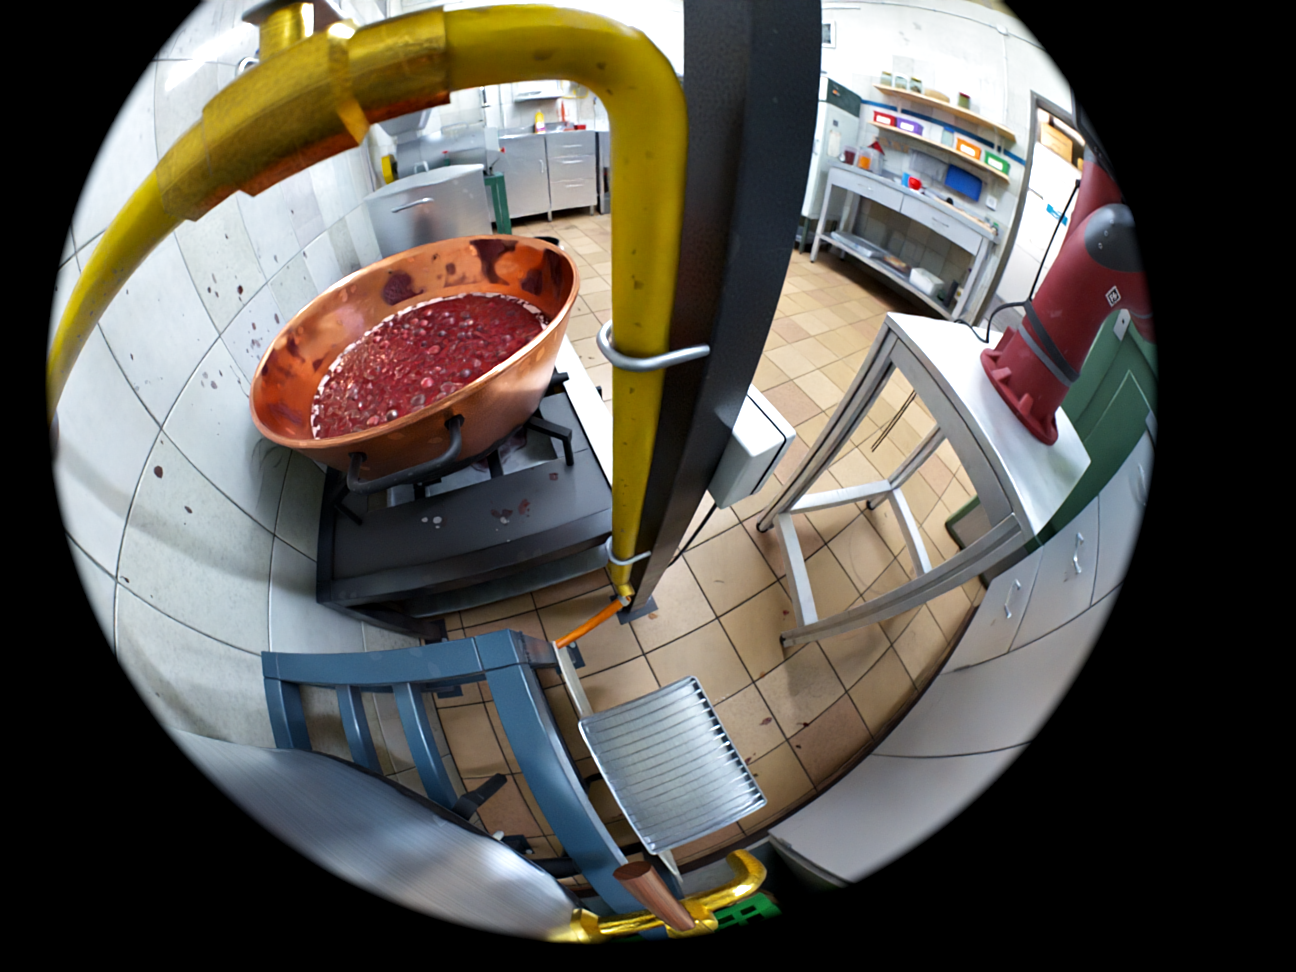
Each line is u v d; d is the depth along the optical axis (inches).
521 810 11.47
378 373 19.28
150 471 4.19
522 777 14.40
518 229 111.18
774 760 13.87
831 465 37.59
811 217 84.74
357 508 17.65
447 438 12.45
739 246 4.35
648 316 5.00
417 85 1.99
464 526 17.42
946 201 44.00
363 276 22.24
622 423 6.90
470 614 26.35
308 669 6.55
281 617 9.53
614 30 2.14
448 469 15.06
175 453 6.14
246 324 13.51
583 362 53.82
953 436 9.75
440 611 22.28
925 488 32.30
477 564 15.51
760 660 22.06
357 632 15.68
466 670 8.23
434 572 14.95
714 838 8.01
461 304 25.45
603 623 26.25
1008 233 34.14
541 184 103.93
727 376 6.37
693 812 6.72
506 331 22.15
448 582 14.79
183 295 7.28
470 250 25.13
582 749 17.03
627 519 10.10
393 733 11.58
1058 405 5.70
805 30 2.11
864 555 27.85
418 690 7.94
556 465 20.63
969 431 8.75
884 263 68.58
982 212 39.99
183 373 7.43
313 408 17.00
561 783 5.30
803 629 19.90
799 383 49.15
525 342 21.01
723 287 4.81
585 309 66.12
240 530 9.44
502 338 21.25
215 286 10.11
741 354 6.08
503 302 25.11
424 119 40.86
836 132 64.98
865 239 84.05
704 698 11.73
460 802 3.17
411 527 17.10
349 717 5.84
